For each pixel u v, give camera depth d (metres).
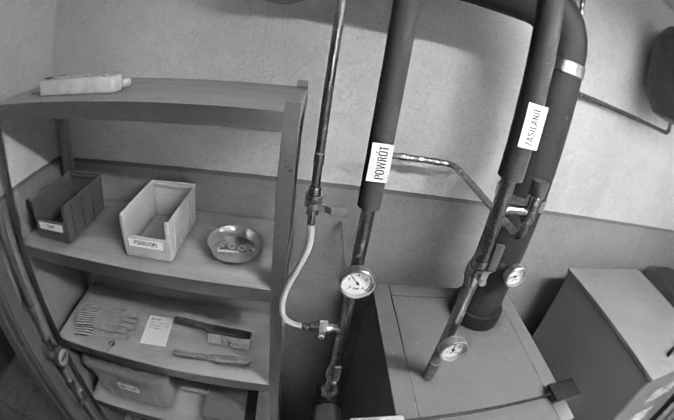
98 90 0.674
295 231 1.179
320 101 0.993
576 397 0.951
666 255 1.404
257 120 0.661
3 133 0.666
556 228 1.244
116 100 0.622
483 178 1.130
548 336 1.209
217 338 1.157
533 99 0.496
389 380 0.800
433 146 1.072
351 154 1.071
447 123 1.041
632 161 1.129
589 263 1.349
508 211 0.598
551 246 1.282
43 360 0.860
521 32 0.913
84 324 1.008
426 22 0.901
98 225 0.934
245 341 1.153
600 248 1.316
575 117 1.042
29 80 0.738
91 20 0.803
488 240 0.621
